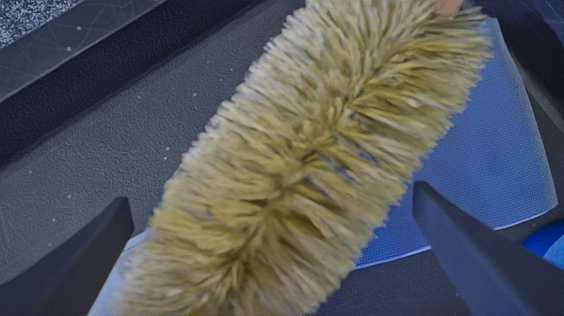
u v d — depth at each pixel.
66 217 0.241
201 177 0.114
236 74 0.266
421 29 0.127
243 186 0.103
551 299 0.068
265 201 0.120
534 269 0.076
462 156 0.224
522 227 0.273
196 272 0.100
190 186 0.113
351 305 0.252
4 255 0.234
